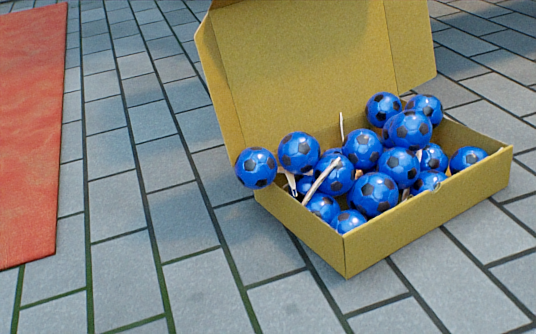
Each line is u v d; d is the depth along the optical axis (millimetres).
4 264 803
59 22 2004
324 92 876
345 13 864
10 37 1913
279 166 867
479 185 773
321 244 718
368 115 893
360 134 776
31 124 1232
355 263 688
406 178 744
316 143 758
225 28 768
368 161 773
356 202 714
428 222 740
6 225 891
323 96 876
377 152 772
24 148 1130
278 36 813
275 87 828
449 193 739
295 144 744
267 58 811
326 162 752
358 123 928
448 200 745
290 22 818
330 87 879
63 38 1811
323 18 845
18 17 2161
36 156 1091
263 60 809
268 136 840
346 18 867
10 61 1668
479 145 835
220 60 770
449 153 900
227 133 760
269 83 822
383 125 888
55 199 941
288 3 810
